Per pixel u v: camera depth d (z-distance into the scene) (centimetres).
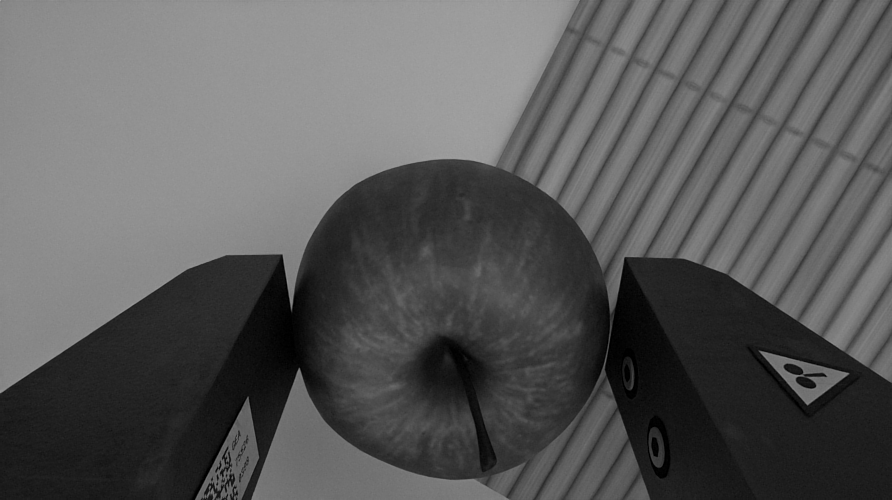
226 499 7.4
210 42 15.6
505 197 9.1
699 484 6.7
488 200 8.9
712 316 8.1
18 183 17.0
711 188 13.3
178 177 16.1
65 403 6.7
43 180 16.9
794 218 13.1
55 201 16.9
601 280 9.7
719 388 6.8
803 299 13.2
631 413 9.2
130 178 16.4
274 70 15.4
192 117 15.9
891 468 5.8
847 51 12.6
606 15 13.4
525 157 14.0
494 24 14.3
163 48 15.9
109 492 5.6
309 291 9.3
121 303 16.8
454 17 14.4
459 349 9.5
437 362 9.7
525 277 8.4
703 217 13.4
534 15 14.1
